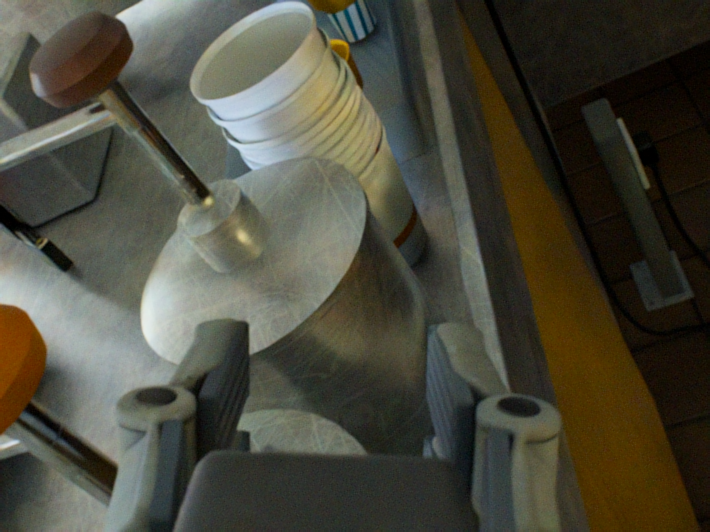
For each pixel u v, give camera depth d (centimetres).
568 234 101.1
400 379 38.6
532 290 57.0
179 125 85.9
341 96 47.6
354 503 9.2
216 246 36.4
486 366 19.1
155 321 38.3
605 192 173.7
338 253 35.3
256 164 49.9
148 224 76.4
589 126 129.8
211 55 51.0
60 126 33.8
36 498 59.8
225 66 51.4
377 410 38.5
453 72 61.0
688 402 136.2
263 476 9.8
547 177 115.8
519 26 163.2
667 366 142.1
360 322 36.3
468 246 44.8
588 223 170.7
